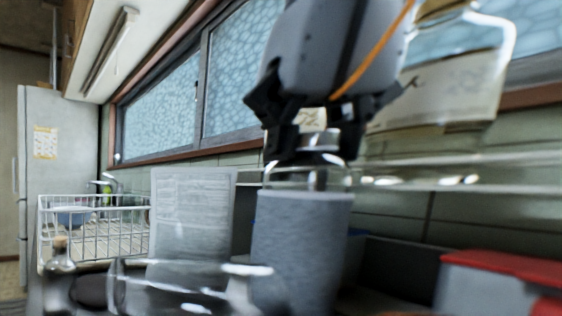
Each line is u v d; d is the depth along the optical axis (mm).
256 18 484
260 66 206
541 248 185
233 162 476
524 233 191
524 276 127
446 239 228
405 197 253
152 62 843
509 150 197
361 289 257
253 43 491
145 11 631
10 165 1886
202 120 635
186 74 753
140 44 782
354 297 238
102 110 1468
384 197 268
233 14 540
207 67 619
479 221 210
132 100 1165
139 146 1106
